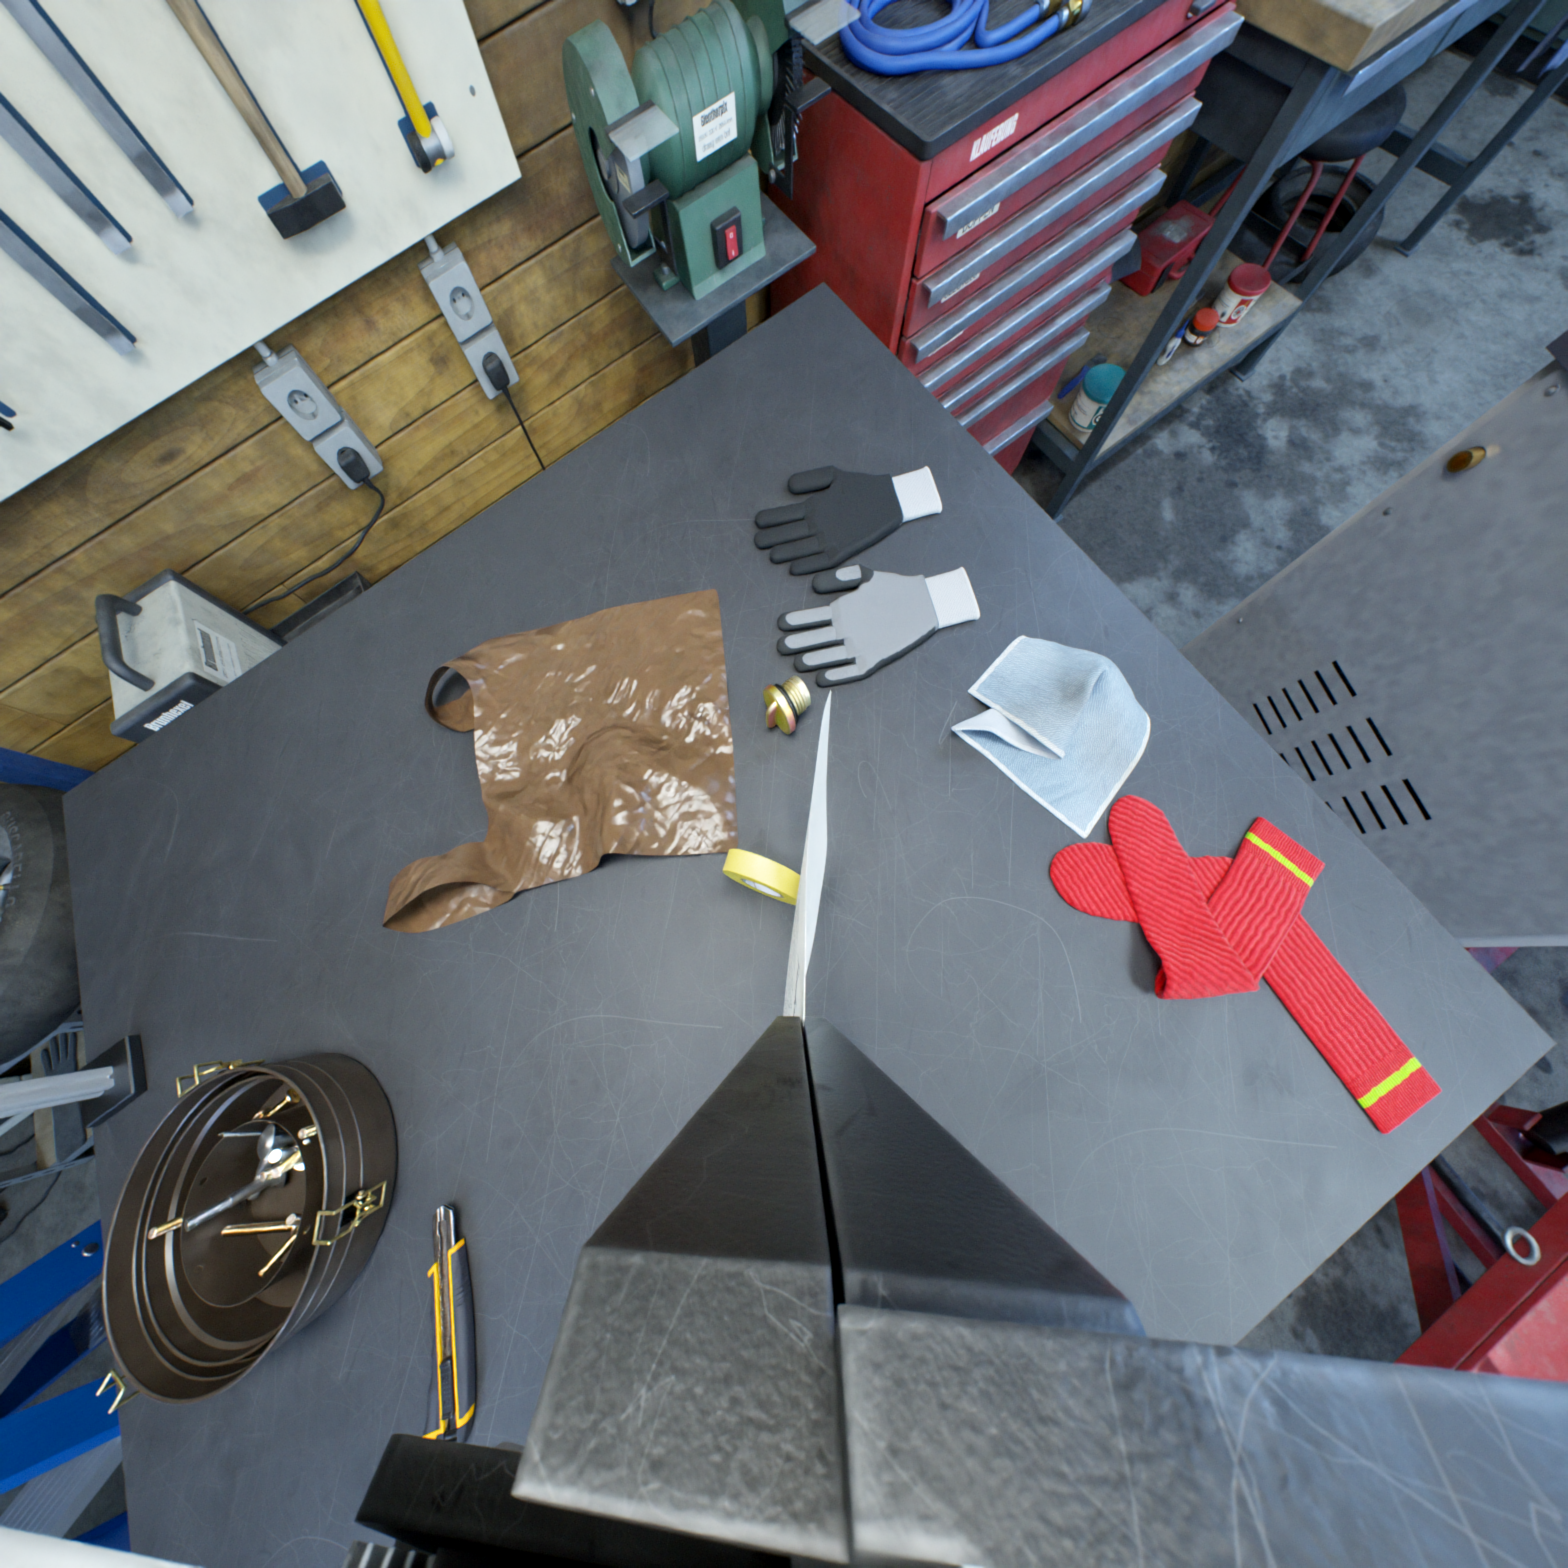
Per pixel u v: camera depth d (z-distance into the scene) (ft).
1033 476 5.255
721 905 1.524
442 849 1.681
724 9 1.877
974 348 2.958
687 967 1.487
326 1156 1.228
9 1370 2.589
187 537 2.670
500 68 2.144
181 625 2.468
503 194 2.424
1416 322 5.215
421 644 1.919
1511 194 5.511
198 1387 1.154
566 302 2.888
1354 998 1.263
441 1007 1.540
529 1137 1.413
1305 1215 1.175
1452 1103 1.198
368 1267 1.373
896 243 2.377
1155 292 4.886
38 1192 4.464
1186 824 1.432
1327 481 4.854
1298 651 2.567
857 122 2.259
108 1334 1.173
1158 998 1.326
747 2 1.983
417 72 1.950
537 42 2.151
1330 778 2.539
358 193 2.081
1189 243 4.704
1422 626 2.097
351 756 1.821
